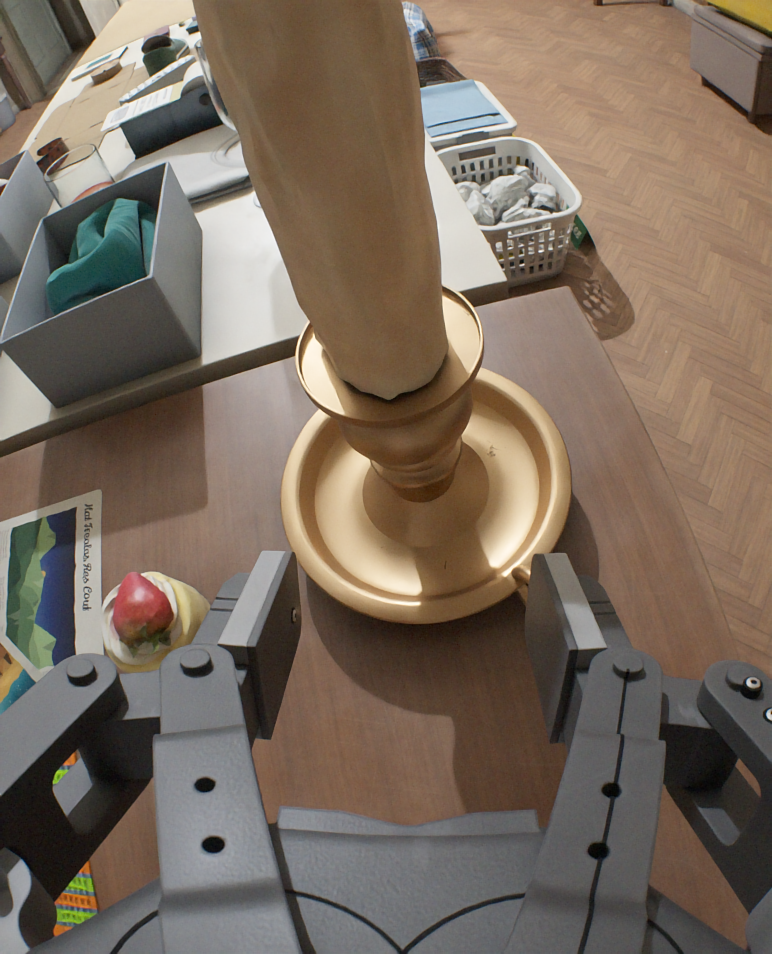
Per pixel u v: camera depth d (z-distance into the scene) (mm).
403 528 386
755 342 1295
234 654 96
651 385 1293
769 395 1216
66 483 494
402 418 258
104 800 80
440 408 261
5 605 442
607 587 366
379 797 327
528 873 53
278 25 124
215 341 541
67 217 572
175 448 488
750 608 1002
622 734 66
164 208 511
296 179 171
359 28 135
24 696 77
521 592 363
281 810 64
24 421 549
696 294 1402
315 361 288
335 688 367
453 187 595
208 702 80
